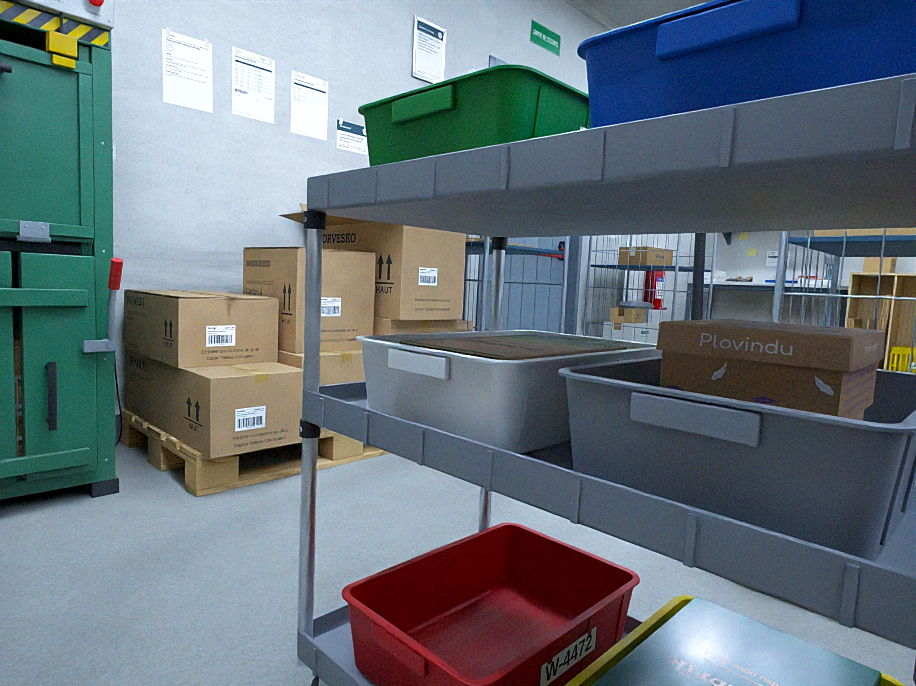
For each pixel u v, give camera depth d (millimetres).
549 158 561
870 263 5028
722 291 6239
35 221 1684
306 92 2945
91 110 1744
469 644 957
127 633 1193
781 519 461
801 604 422
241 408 1928
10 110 1619
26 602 1284
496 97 642
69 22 1705
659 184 516
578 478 550
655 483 534
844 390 515
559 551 1086
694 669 716
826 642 1278
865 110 384
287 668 1110
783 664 734
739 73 468
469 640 968
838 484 429
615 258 5254
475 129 669
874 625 391
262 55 2766
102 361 1856
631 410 530
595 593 1030
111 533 1635
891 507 440
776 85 451
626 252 4860
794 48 439
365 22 3150
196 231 2633
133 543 1582
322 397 857
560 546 1086
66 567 1440
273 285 2316
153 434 2198
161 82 2469
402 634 785
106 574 1417
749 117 434
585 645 870
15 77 1619
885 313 4924
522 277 4476
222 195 2699
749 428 459
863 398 601
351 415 807
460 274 2622
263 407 1981
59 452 1756
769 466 462
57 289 1707
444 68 3564
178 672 1084
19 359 1734
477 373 675
